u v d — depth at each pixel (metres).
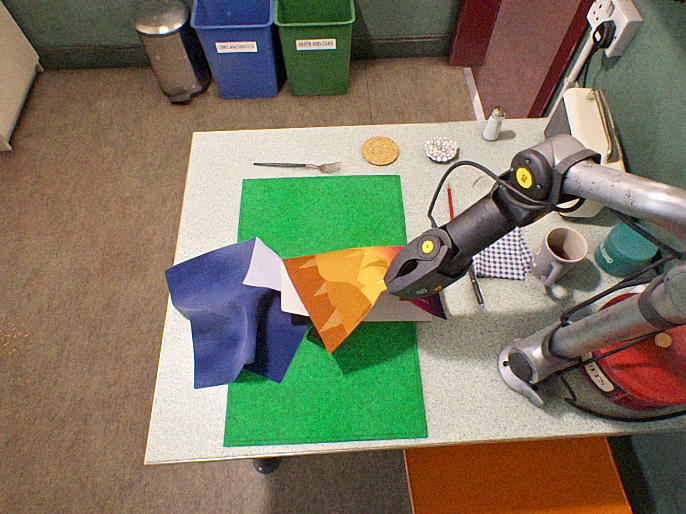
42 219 1.885
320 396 0.810
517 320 0.887
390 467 1.428
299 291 0.864
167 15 1.942
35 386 1.549
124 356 1.601
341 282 0.824
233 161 1.084
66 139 2.105
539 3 2.637
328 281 0.844
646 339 0.770
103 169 2.018
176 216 1.895
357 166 1.078
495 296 0.912
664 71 0.897
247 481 1.408
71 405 1.519
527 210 0.609
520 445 1.046
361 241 0.970
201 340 0.848
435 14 2.212
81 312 1.682
